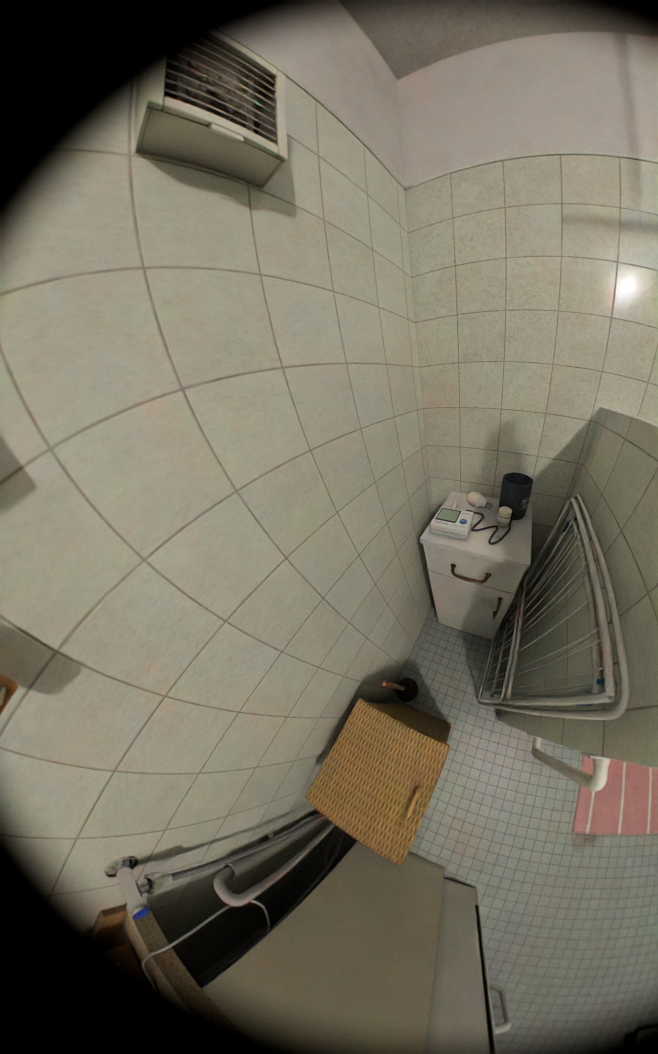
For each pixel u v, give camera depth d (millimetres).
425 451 744
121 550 66
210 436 144
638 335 263
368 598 568
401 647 896
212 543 171
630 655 191
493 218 190
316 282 173
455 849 285
